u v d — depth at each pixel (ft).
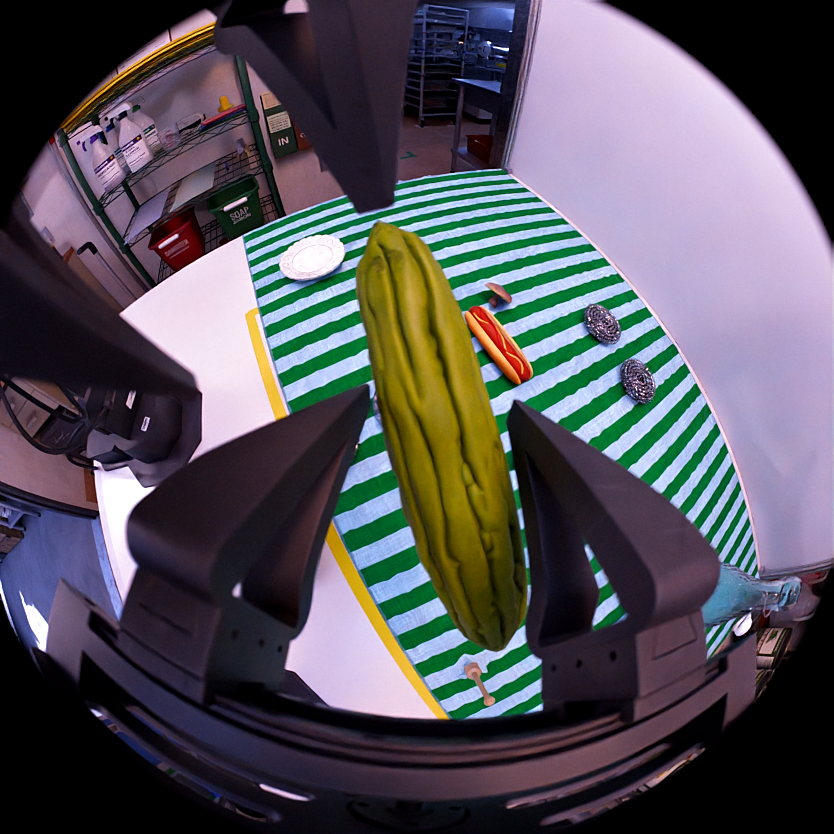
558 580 0.209
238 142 2.282
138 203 2.238
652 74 0.469
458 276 1.763
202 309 1.687
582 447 0.222
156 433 1.181
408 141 7.583
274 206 3.805
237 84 1.657
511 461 1.380
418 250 0.290
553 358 1.578
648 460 1.380
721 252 0.984
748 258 0.798
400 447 0.295
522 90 1.441
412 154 7.118
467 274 1.770
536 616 0.211
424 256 0.288
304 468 0.192
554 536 0.233
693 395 1.535
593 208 1.800
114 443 1.082
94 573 2.988
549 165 1.895
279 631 0.167
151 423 1.136
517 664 1.037
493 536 0.284
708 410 1.499
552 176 1.952
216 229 3.241
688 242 1.198
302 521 0.235
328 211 2.015
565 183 1.884
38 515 2.992
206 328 1.630
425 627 1.117
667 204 1.181
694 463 1.368
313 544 0.226
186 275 1.821
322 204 2.033
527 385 1.517
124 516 1.199
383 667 1.042
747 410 1.192
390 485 1.337
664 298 1.629
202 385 1.493
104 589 2.919
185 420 1.387
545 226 2.019
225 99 1.568
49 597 2.302
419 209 2.021
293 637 0.193
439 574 0.309
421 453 0.280
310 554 0.221
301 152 3.163
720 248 0.976
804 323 0.527
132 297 3.002
